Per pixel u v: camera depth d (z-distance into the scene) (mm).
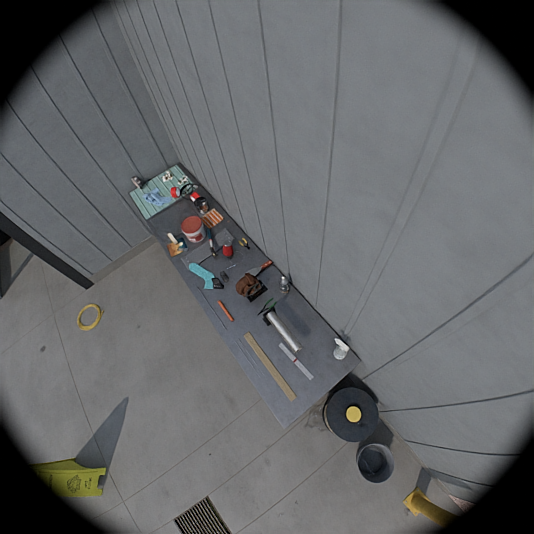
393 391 1635
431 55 417
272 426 2426
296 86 759
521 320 570
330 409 1956
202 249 2354
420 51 428
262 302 2064
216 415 2521
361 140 688
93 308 3237
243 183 1671
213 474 2272
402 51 455
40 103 1826
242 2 695
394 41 454
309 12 555
